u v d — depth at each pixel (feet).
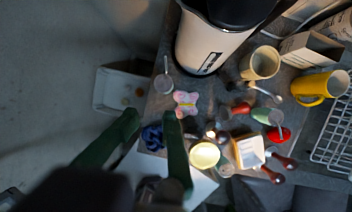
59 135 1.615
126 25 1.975
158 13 1.487
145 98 2.314
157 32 2.008
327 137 1.190
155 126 1.134
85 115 2.098
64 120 1.651
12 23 0.855
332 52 0.875
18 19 0.884
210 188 1.805
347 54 1.014
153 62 3.920
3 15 0.791
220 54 0.601
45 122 1.364
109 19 1.876
